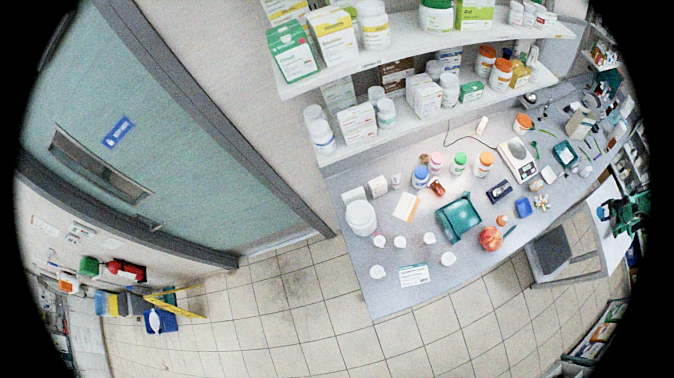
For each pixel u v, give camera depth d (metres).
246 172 0.957
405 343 1.296
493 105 0.841
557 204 0.638
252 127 0.643
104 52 0.287
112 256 1.015
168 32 0.308
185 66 0.399
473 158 0.845
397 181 0.827
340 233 1.760
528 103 0.772
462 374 1.047
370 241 0.818
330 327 1.480
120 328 1.841
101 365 1.307
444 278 0.689
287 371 1.369
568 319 0.862
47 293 1.043
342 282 1.615
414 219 0.810
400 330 1.351
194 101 0.479
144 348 1.647
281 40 0.287
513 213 0.700
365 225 0.720
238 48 0.419
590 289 0.853
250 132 0.657
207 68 0.430
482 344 1.112
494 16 0.357
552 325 0.923
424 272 0.718
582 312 0.806
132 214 0.895
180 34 0.327
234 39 0.396
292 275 1.729
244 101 0.554
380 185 0.808
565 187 0.647
